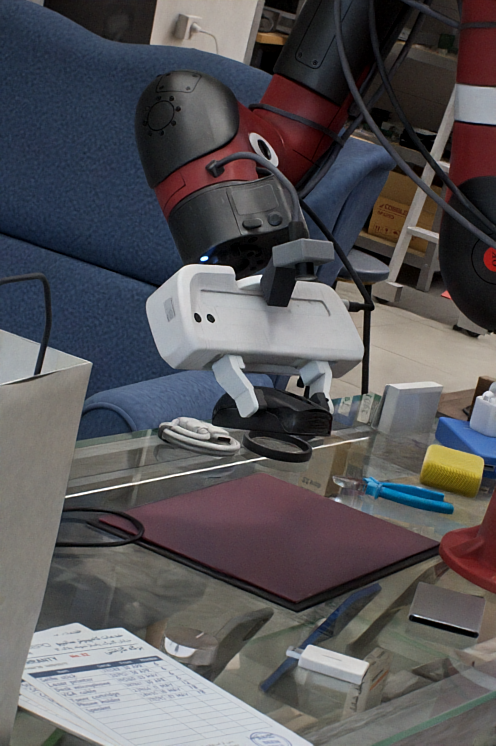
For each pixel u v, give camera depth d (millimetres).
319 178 1967
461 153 1827
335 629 2351
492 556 2052
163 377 3853
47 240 4391
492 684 1816
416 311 8330
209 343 1718
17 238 4478
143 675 1619
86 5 6187
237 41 7298
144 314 4285
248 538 1988
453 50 8670
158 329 1733
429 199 8786
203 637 1698
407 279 8932
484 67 1798
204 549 1928
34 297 4366
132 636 1690
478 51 1802
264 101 1975
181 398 3776
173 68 4367
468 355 7779
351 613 2341
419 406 2528
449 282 1865
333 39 1935
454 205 1839
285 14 9291
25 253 4394
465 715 1744
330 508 2141
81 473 2167
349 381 6956
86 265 4355
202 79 1844
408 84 9229
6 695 1423
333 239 1912
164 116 1826
